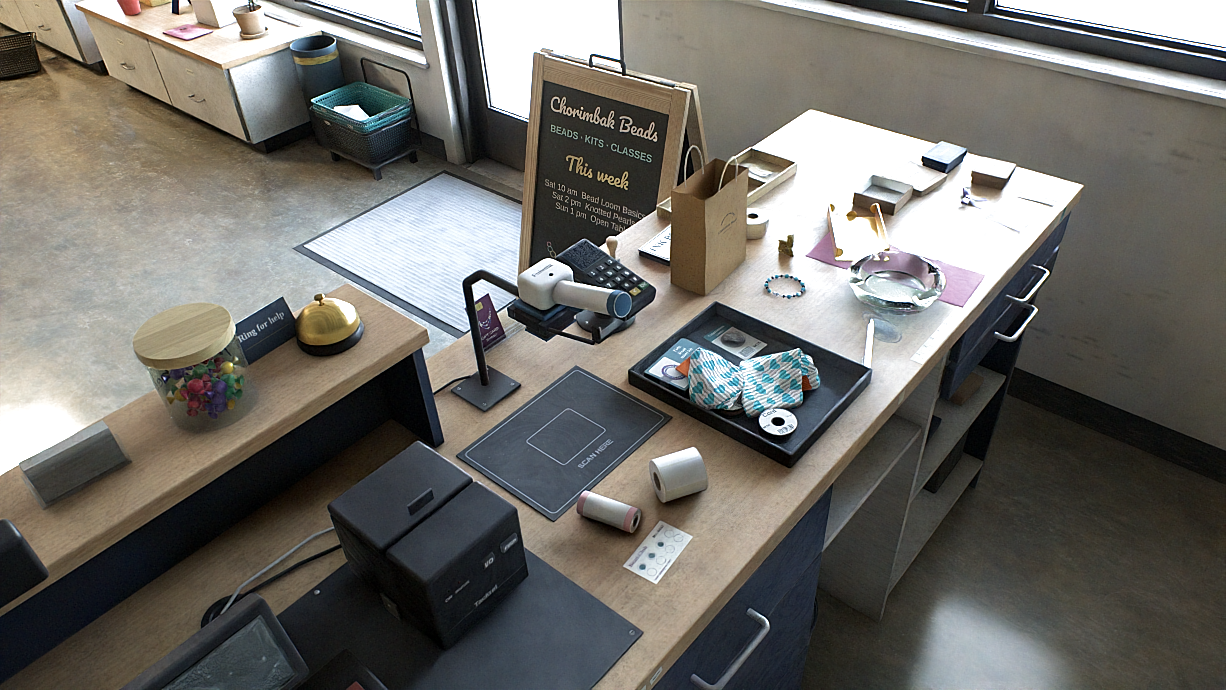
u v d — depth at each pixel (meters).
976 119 2.319
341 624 1.078
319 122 3.961
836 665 2.013
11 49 4.979
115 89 4.870
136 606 1.114
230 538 1.193
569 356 1.463
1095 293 2.348
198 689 0.849
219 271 3.399
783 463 1.251
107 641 1.076
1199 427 2.348
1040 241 1.712
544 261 1.152
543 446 1.301
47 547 0.923
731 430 1.290
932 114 2.392
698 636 1.102
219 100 4.057
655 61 2.933
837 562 2.077
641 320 1.531
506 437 1.319
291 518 1.216
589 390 1.392
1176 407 2.362
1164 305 2.245
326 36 4.048
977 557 2.227
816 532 1.320
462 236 3.509
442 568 0.971
